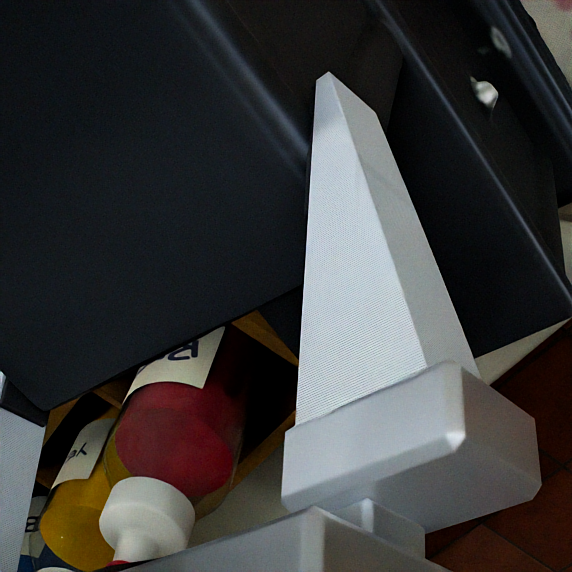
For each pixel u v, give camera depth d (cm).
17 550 18.9
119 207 16.5
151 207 16.4
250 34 15.2
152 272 17.2
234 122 15.1
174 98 15.0
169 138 15.5
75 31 14.7
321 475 10.9
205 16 14.3
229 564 10.1
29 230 17.2
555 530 164.6
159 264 17.1
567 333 140.0
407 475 10.3
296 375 43.6
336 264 13.1
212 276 17.0
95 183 16.3
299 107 15.7
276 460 49.8
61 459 48.9
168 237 16.7
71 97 15.4
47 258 17.5
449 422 9.9
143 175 16.0
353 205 13.6
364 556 9.9
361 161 14.1
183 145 15.5
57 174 16.4
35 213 17.0
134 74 14.9
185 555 10.8
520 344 42.6
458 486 10.4
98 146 15.8
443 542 171.5
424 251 13.7
